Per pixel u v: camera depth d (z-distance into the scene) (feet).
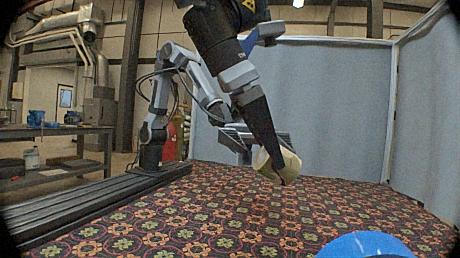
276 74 3.604
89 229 1.305
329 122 3.473
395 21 30.833
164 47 2.143
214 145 3.986
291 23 34.760
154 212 1.693
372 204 2.246
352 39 3.234
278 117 3.645
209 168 3.415
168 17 18.442
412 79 2.718
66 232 1.202
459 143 1.754
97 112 17.451
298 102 3.589
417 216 1.904
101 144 17.998
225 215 1.765
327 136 3.484
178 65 2.057
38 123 6.565
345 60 3.392
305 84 3.540
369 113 3.275
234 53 0.850
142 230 1.397
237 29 0.927
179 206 1.862
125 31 18.012
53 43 20.299
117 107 19.488
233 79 0.749
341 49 3.406
